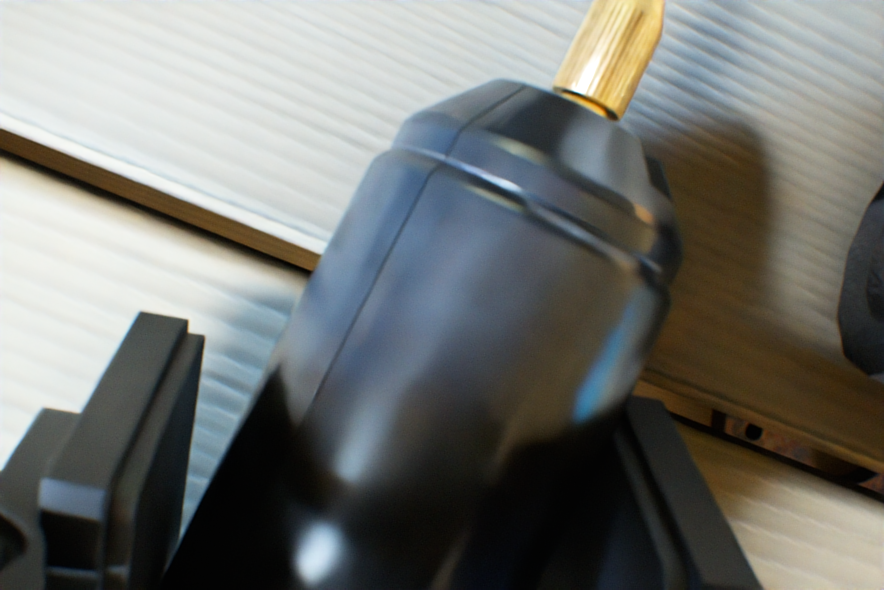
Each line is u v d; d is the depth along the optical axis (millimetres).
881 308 132
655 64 137
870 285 134
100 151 129
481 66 134
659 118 137
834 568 143
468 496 101
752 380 140
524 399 102
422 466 100
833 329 141
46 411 109
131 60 129
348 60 132
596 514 115
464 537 102
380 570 100
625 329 106
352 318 104
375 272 104
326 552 101
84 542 85
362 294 105
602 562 109
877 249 135
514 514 104
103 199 131
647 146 137
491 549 103
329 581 100
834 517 143
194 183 131
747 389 140
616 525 107
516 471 103
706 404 142
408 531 101
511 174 103
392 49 133
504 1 134
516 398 102
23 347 129
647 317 108
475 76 134
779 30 139
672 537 97
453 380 101
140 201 624
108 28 129
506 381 101
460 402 101
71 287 130
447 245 102
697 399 141
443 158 106
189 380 111
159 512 103
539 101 108
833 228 141
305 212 132
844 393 142
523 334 101
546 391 102
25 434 104
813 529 142
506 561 105
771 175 139
